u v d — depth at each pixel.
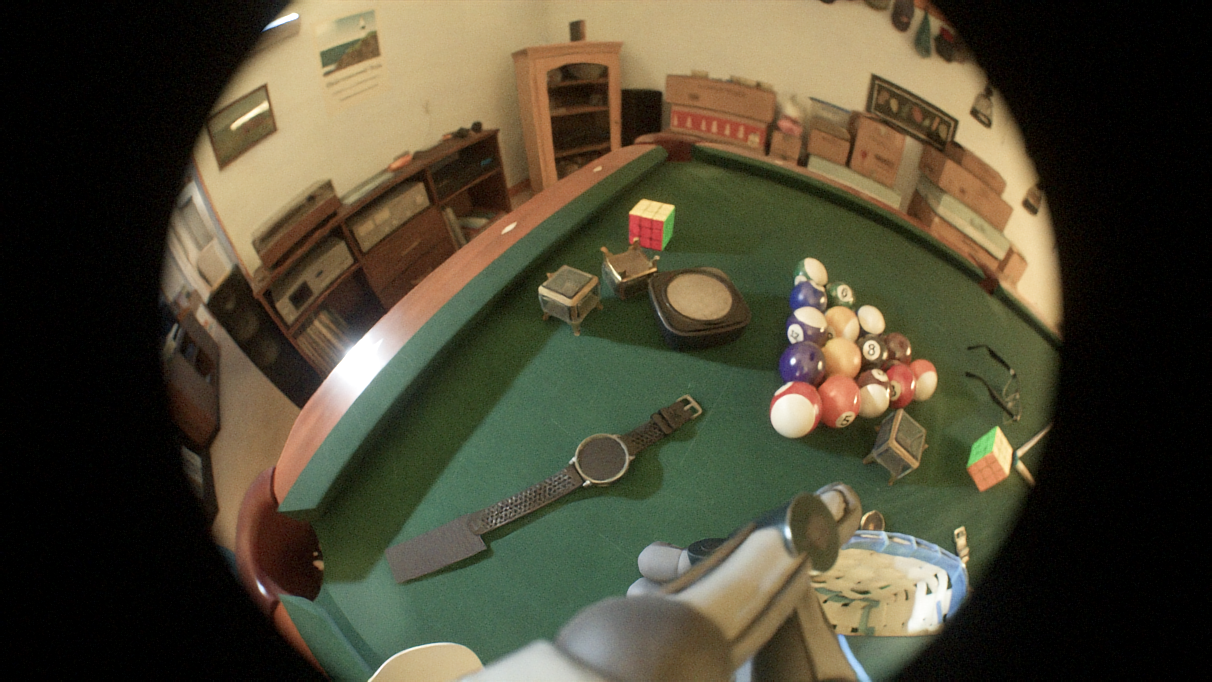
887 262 0.486
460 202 1.931
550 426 0.300
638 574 0.201
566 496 0.252
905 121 1.015
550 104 1.816
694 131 1.620
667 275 0.386
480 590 0.184
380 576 0.172
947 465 0.200
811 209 0.619
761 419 0.293
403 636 0.132
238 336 0.632
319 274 0.909
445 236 1.502
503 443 0.287
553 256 0.490
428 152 1.336
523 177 2.443
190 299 0.940
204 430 0.653
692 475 0.261
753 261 0.471
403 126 1.302
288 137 0.696
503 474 0.265
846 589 0.132
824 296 0.340
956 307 0.390
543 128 1.716
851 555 0.124
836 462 0.247
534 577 0.199
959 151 0.735
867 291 0.422
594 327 0.387
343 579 0.155
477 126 1.453
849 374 0.274
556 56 1.412
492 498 0.248
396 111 1.206
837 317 0.316
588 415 0.308
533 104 1.588
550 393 0.326
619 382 0.333
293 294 0.803
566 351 0.363
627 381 0.334
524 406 0.316
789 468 0.253
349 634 0.110
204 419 0.667
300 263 0.923
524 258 0.421
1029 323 0.317
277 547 0.148
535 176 2.130
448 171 1.460
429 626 0.148
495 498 0.248
